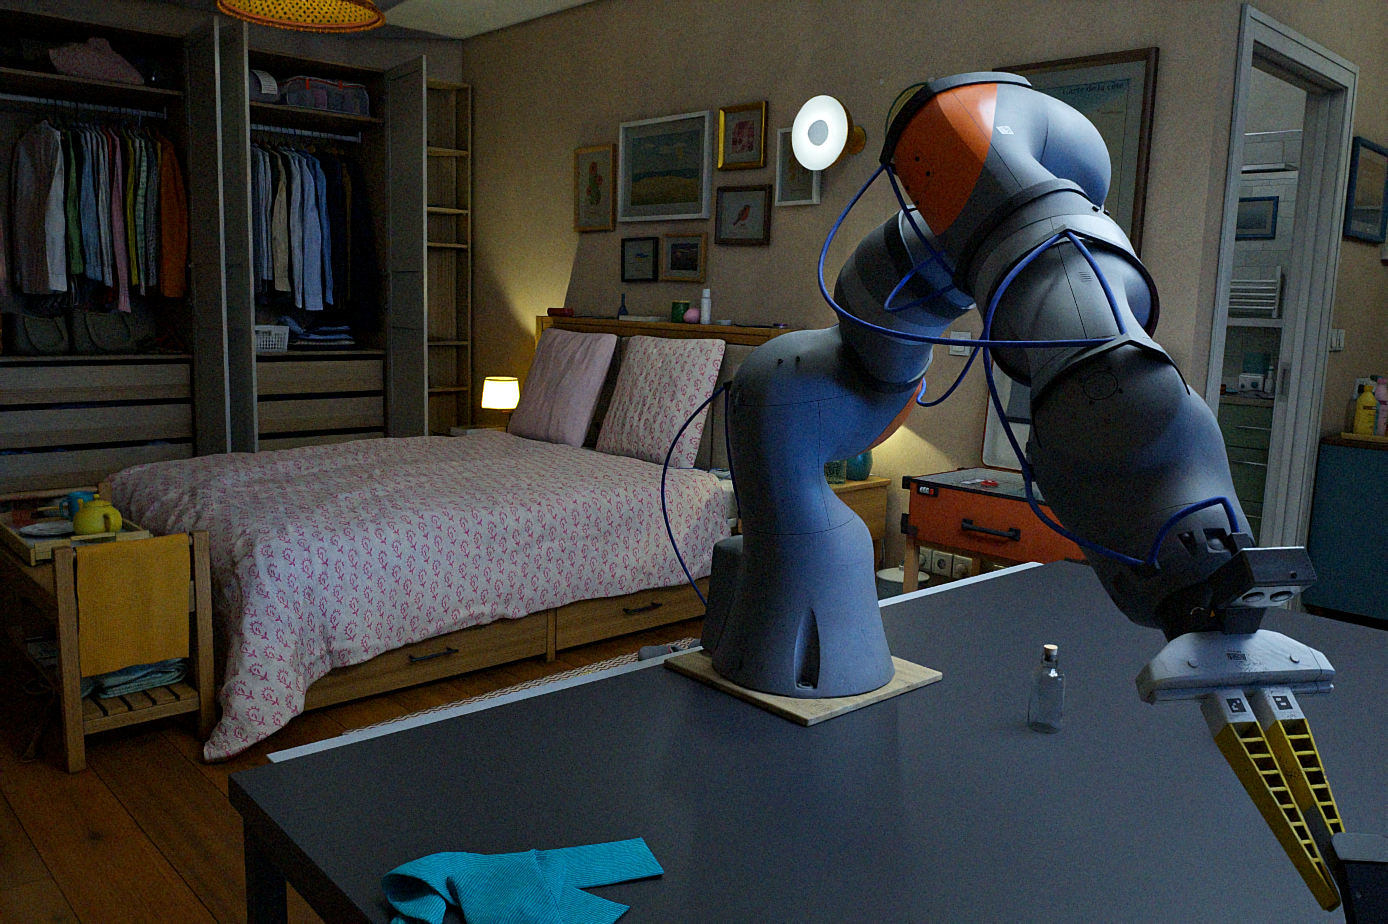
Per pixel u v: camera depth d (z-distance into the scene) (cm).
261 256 535.1
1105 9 332.6
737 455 135.1
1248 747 63.7
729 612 145.1
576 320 516.6
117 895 216.8
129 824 245.6
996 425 368.3
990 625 168.4
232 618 296.0
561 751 117.3
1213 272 325.1
